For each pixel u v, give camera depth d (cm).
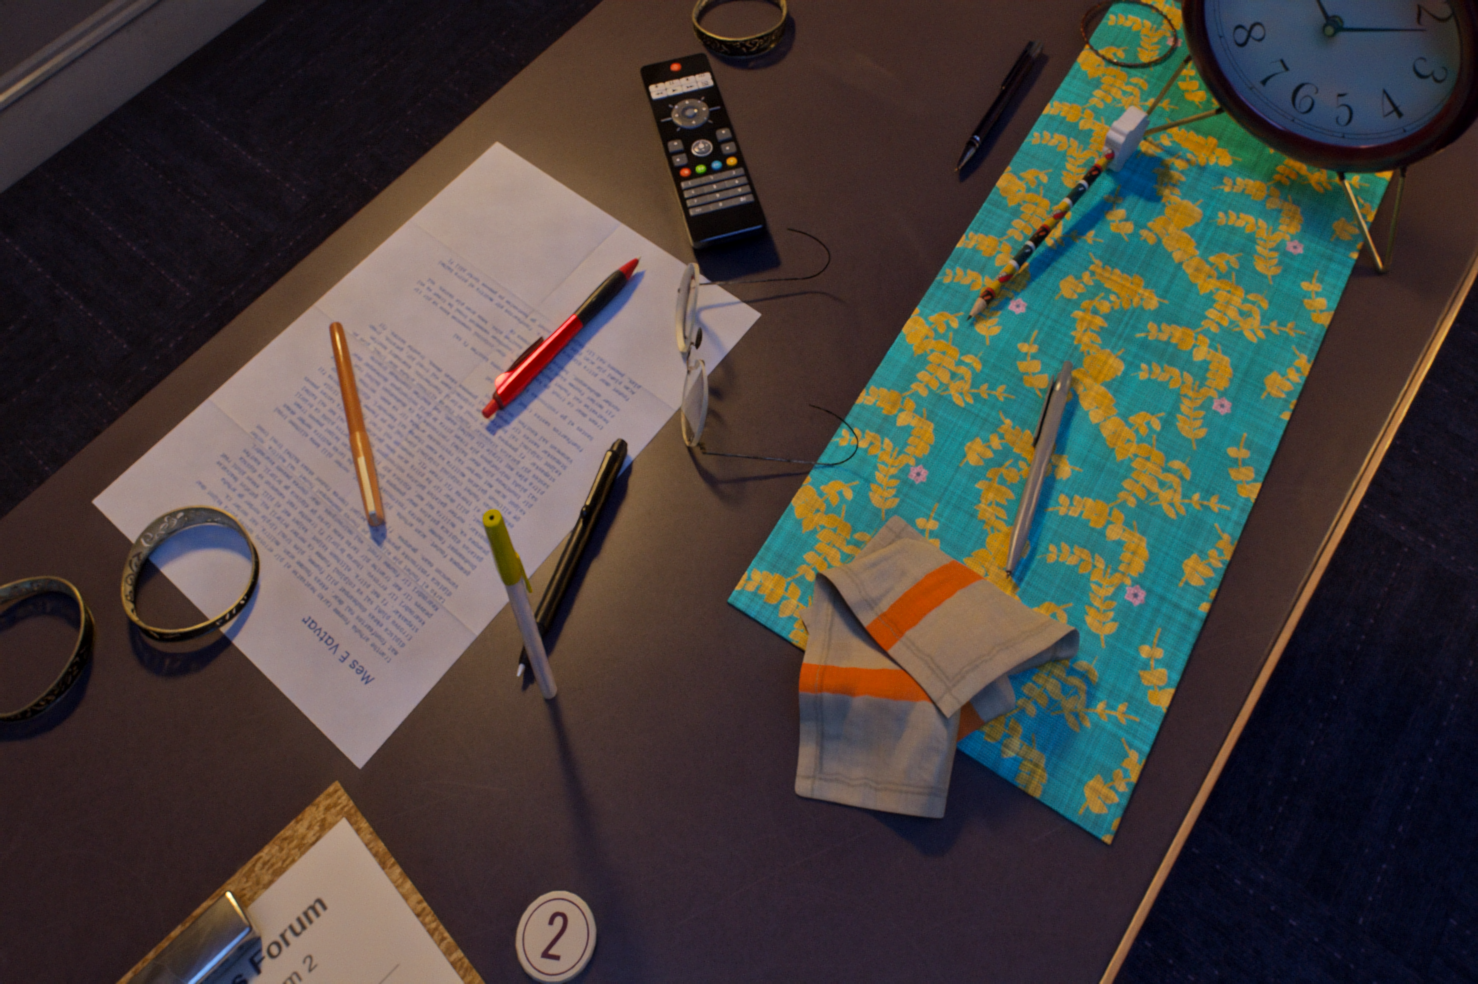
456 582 64.6
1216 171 78.6
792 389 70.7
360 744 60.0
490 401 69.8
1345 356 70.6
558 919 54.9
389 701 61.1
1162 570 63.5
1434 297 72.7
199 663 62.6
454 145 82.5
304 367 72.7
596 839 57.1
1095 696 59.9
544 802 58.2
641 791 58.3
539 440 69.3
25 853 57.7
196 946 53.5
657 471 68.0
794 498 66.6
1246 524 64.9
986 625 58.8
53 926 55.8
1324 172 78.2
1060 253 75.3
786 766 58.7
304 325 74.4
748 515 66.3
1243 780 151.3
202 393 71.9
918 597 60.6
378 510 66.1
